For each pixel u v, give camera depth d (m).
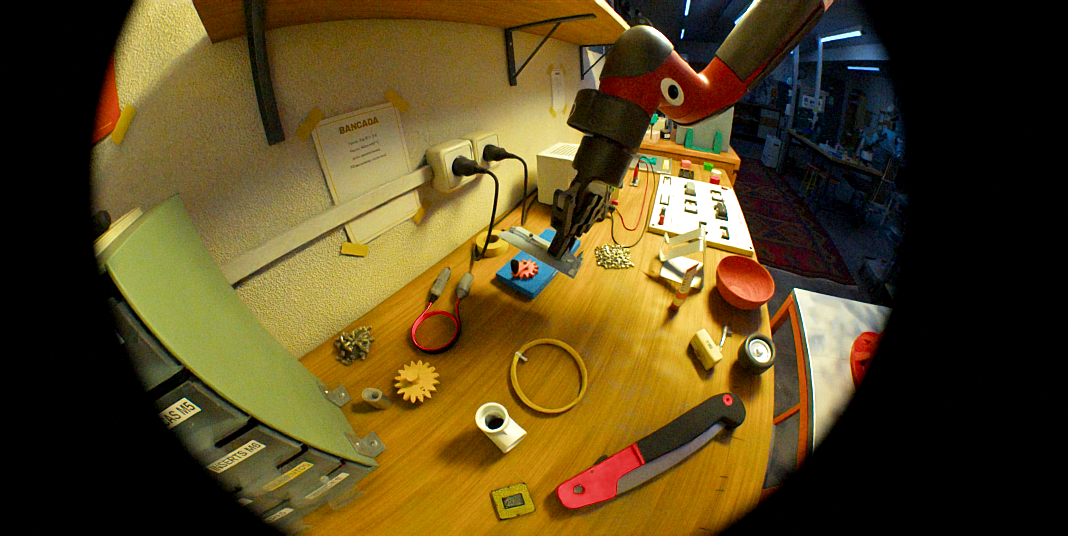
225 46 0.148
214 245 0.177
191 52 0.113
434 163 0.432
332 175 0.308
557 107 0.819
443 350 0.308
